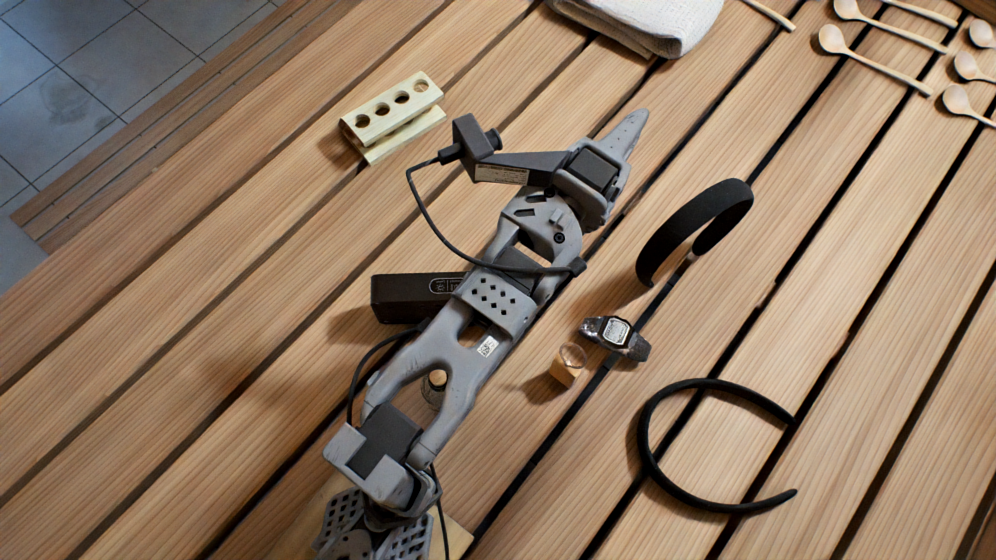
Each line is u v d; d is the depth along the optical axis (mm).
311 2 2047
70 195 1748
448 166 767
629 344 645
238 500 615
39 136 1826
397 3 866
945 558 609
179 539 600
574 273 426
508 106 803
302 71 817
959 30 873
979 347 693
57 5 2018
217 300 706
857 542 613
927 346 692
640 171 771
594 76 825
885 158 786
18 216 1719
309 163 764
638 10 796
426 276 631
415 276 630
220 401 653
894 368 682
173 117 1856
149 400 650
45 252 1686
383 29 848
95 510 608
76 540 598
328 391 658
